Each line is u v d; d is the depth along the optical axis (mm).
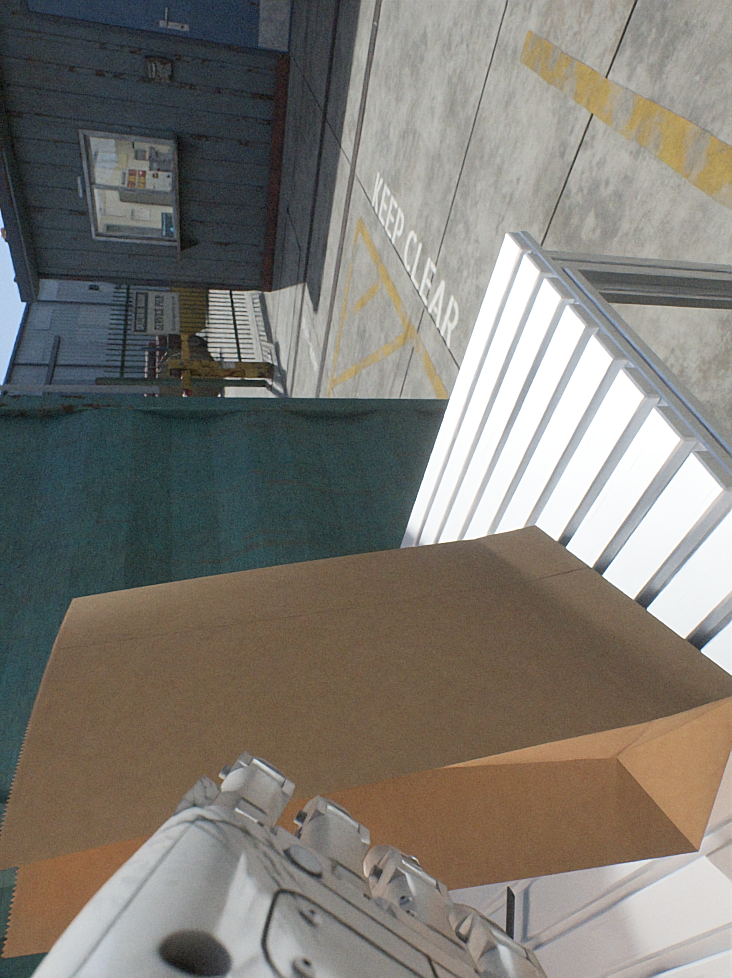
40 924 249
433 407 2058
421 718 292
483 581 411
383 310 3178
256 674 319
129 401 1812
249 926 59
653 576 364
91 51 5168
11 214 5624
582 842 317
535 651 340
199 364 6962
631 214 1426
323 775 261
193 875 64
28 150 5568
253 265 6758
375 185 3247
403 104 2819
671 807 330
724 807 320
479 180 2135
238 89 5577
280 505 1635
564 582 405
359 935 71
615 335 414
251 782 125
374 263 3299
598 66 1525
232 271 6763
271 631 355
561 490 450
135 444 1703
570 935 456
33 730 280
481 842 304
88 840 235
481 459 569
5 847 233
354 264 3678
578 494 430
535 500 483
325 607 380
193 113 5628
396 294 2978
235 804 110
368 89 3317
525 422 494
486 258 2101
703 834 333
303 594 395
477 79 2128
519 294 498
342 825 135
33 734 278
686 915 348
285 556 1520
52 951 58
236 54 5392
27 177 5716
